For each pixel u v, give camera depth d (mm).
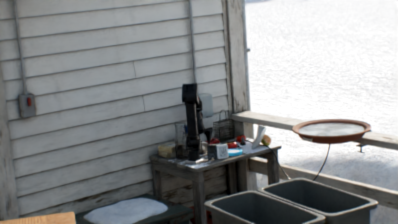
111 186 4517
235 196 3449
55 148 4260
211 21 4839
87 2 4282
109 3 4366
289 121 4672
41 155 4225
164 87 4669
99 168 4453
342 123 4271
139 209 4177
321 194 3529
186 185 4863
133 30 4491
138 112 4572
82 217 4210
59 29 4192
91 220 4129
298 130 4172
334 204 3466
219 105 4958
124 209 4203
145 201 4314
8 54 4032
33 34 4102
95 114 4396
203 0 4786
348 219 3176
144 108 4599
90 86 4364
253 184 5074
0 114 4017
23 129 4134
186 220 4231
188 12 4715
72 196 4365
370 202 3240
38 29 4118
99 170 4454
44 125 4206
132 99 4546
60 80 4235
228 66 4960
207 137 4615
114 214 4118
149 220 4083
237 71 4986
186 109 4350
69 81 4269
